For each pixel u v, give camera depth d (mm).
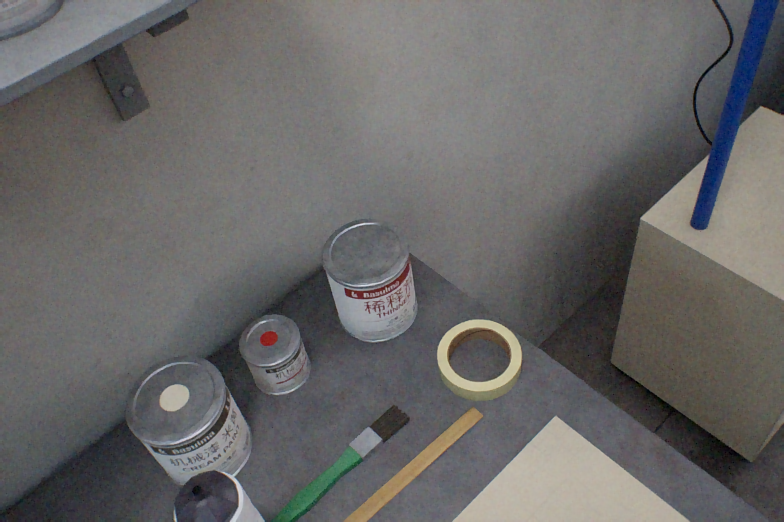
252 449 900
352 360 967
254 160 894
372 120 1008
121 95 716
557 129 1393
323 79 904
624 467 841
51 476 932
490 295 1569
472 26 1054
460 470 857
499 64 1149
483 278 1503
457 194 1263
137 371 942
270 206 956
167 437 782
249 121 857
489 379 902
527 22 1143
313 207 1016
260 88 843
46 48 464
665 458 843
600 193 1699
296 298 1042
